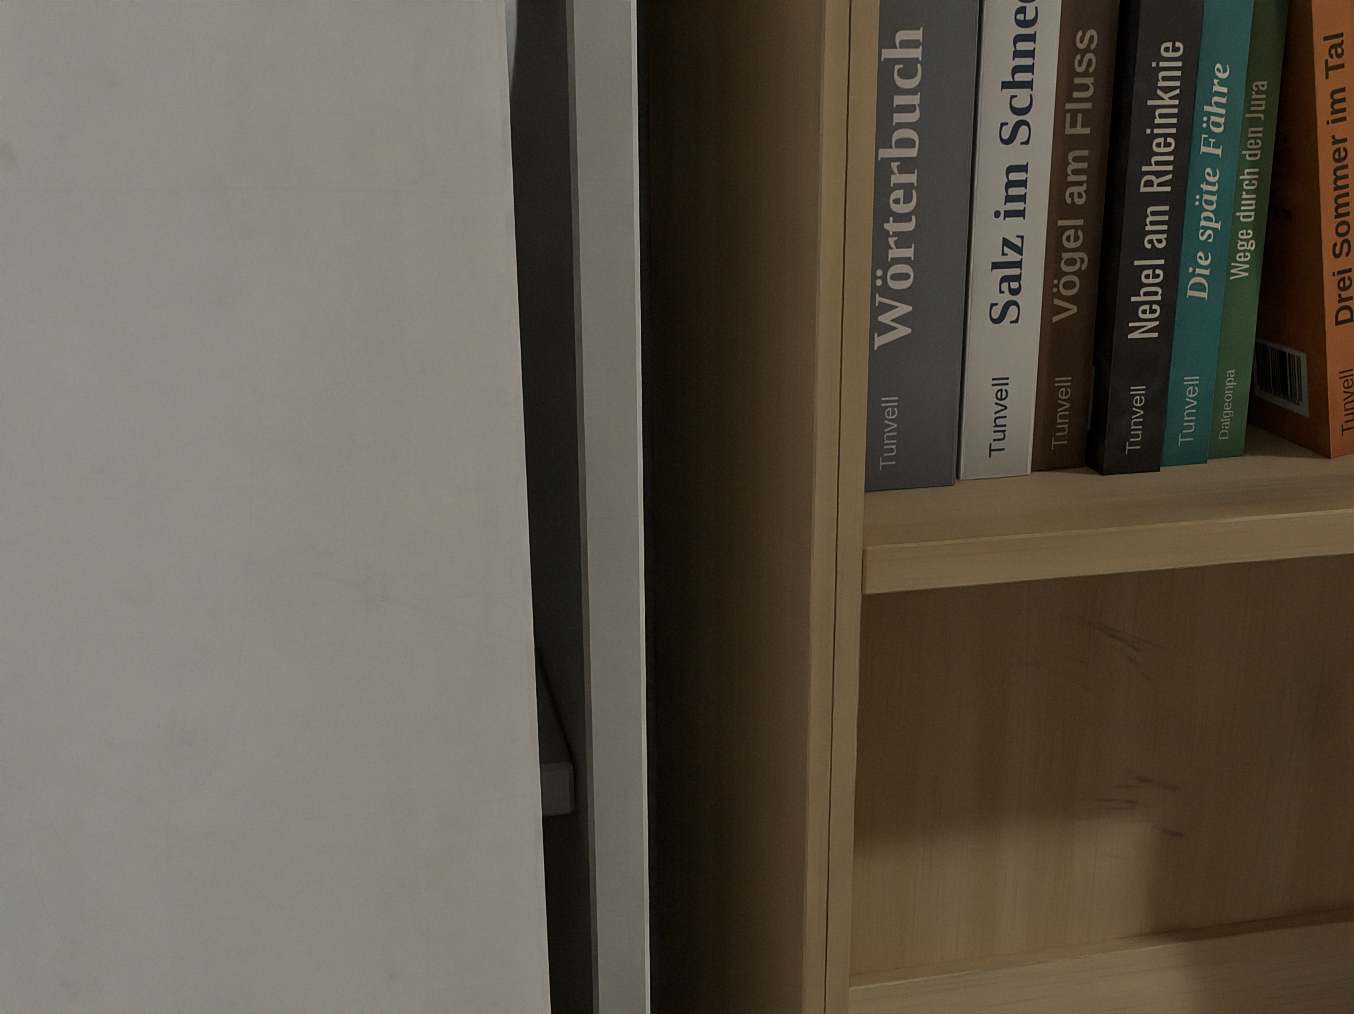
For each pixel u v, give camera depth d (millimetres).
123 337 305
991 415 600
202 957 339
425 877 345
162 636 320
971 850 912
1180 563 560
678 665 775
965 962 929
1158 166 577
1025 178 574
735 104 583
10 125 292
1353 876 978
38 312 301
